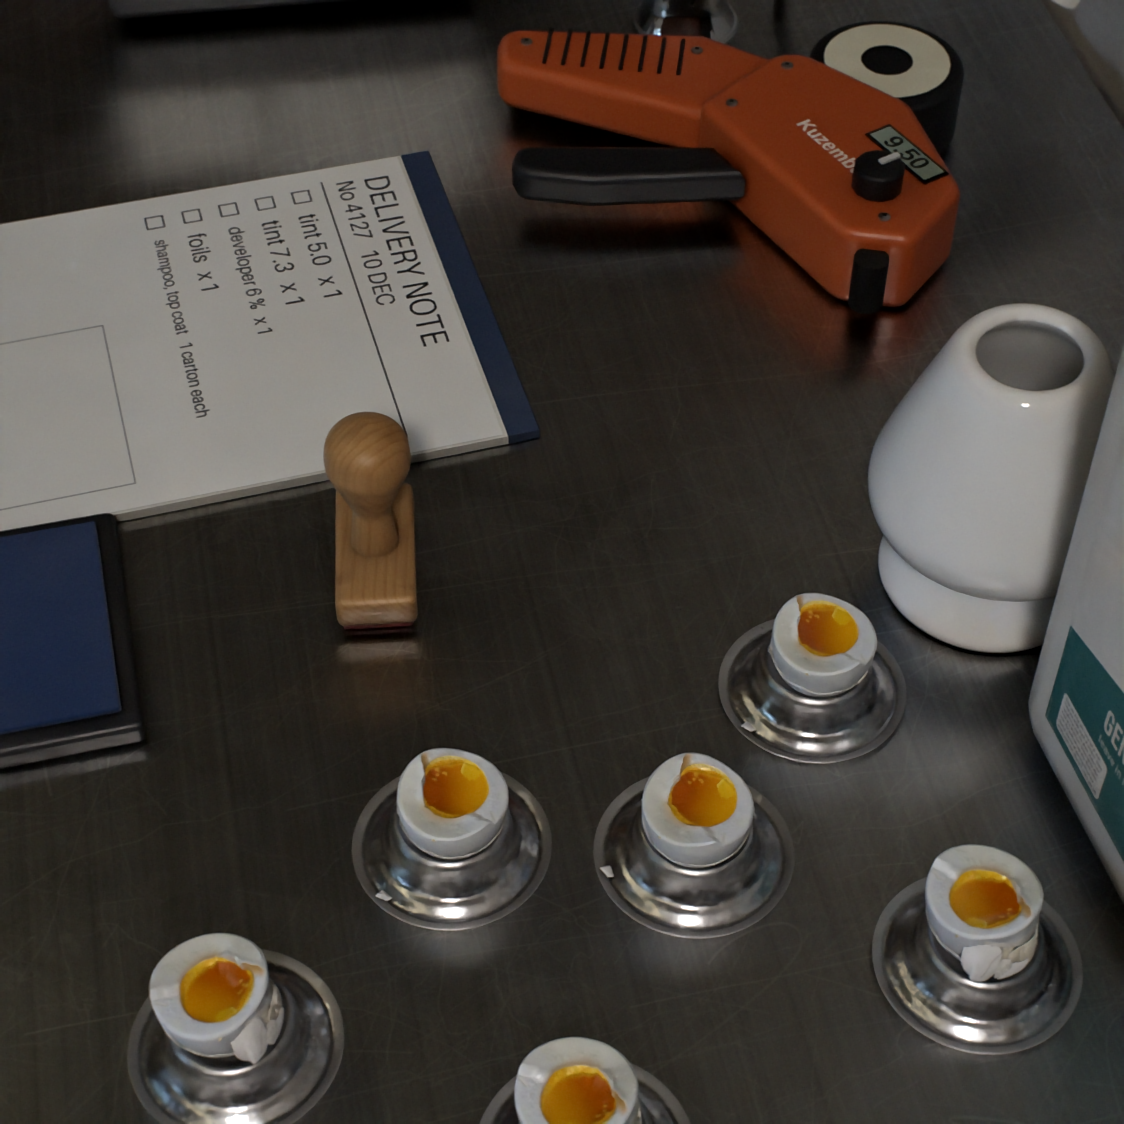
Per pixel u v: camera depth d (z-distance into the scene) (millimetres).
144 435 833
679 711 746
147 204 932
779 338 881
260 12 1044
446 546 800
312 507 814
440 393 849
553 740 737
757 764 730
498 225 931
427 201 934
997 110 990
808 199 882
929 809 717
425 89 1001
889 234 866
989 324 716
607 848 705
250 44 1026
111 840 708
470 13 1044
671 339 880
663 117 944
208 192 938
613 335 882
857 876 699
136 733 730
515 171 916
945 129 952
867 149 903
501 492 819
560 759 731
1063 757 699
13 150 968
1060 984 669
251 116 986
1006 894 654
